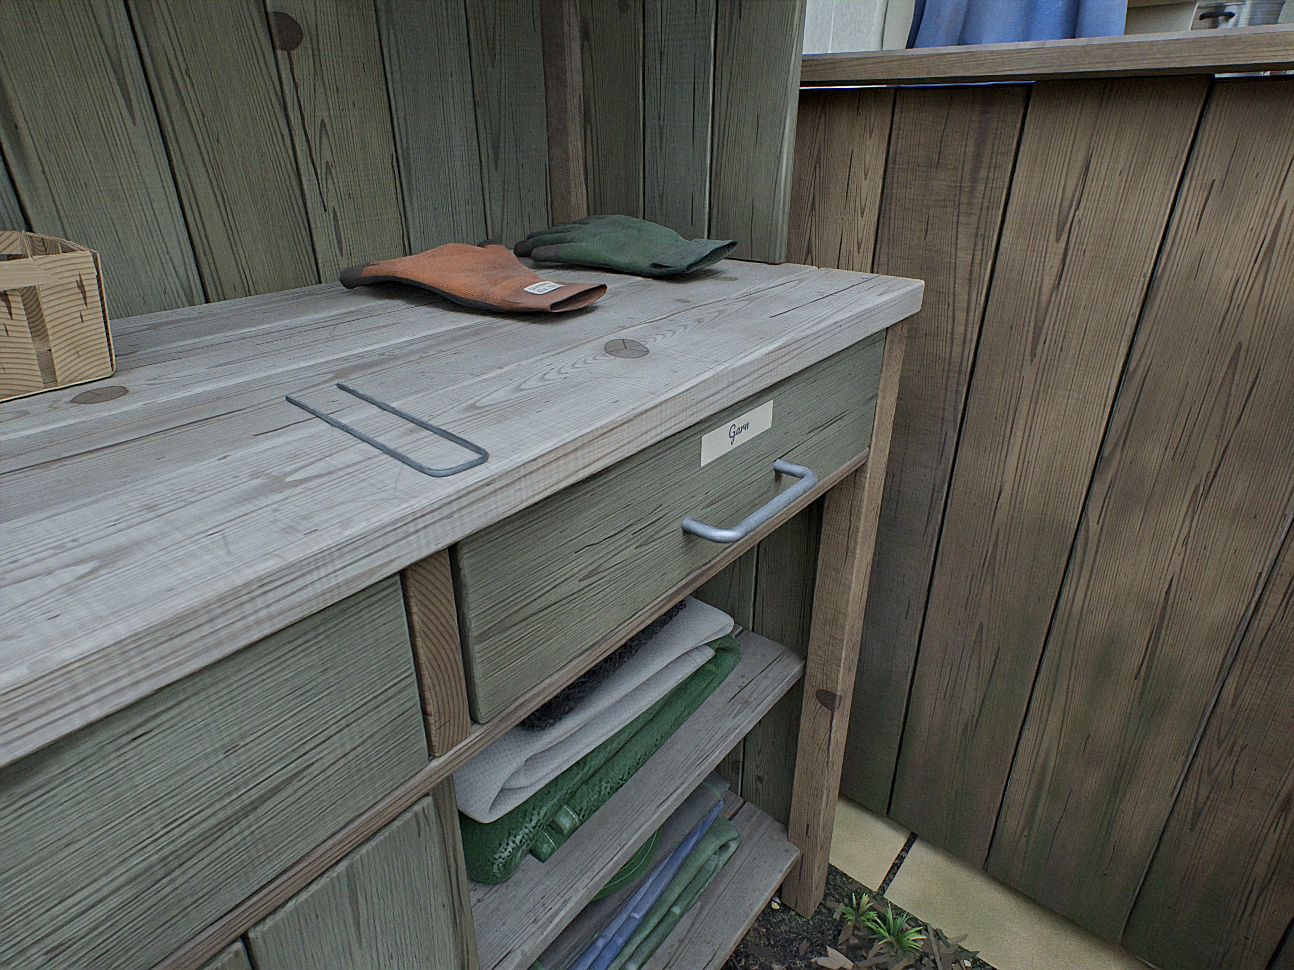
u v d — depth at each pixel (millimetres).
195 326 579
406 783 388
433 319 598
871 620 1064
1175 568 802
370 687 348
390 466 358
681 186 817
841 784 1208
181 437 390
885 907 1084
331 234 714
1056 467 840
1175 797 914
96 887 278
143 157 588
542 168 882
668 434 459
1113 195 726
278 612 291
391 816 384
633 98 819
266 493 334
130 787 277
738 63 732
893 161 838
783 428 594
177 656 267
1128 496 806
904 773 1121
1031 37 1061
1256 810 837
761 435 570
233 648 282
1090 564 854
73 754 259
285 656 309
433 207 787
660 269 713
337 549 303
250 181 649
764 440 575
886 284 698
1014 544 899
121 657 253
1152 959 975
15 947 264
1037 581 897
